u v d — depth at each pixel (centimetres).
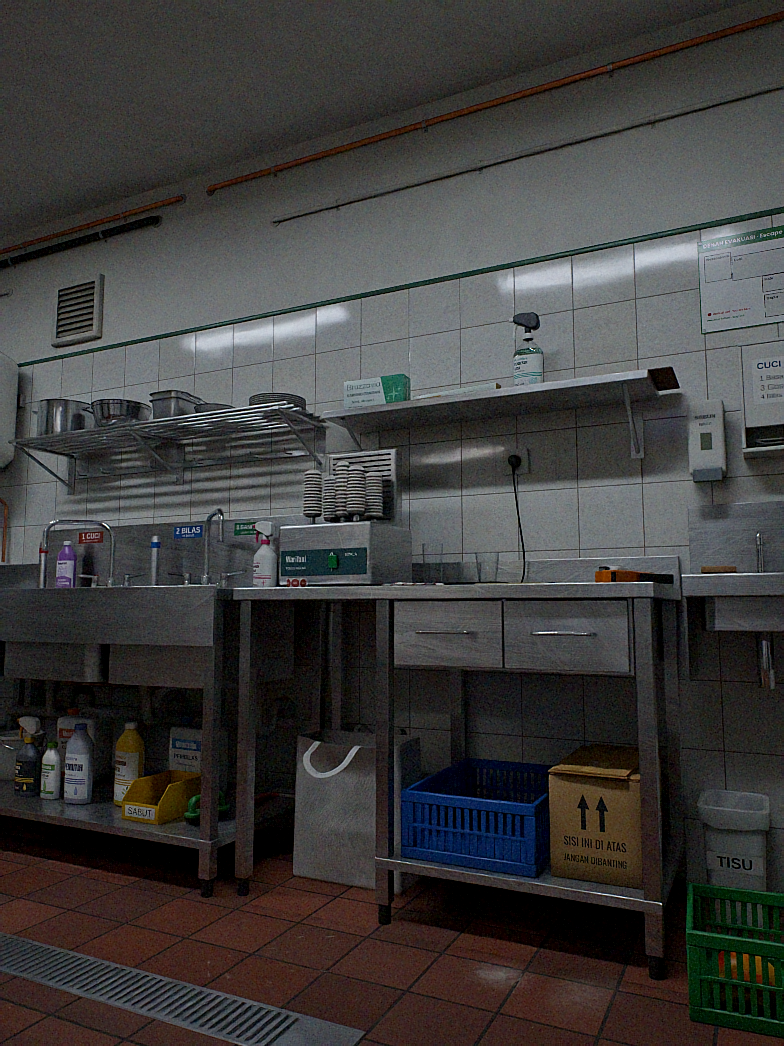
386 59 263.1
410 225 283.7
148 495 327.6
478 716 253.6
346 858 223.7
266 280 310.9
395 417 259.7
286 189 311.0
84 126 299.7
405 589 199.6
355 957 177.4
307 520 288.2
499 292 265.3
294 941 185.9
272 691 290.1
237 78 272.6
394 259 285.3
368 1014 152.4
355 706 274.0
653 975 166.9
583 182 255.9
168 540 317.3
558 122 261.9
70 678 252.1
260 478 302.4
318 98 283.2
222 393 315.2
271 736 288.3
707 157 238.9
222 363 316.8
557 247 257.6
